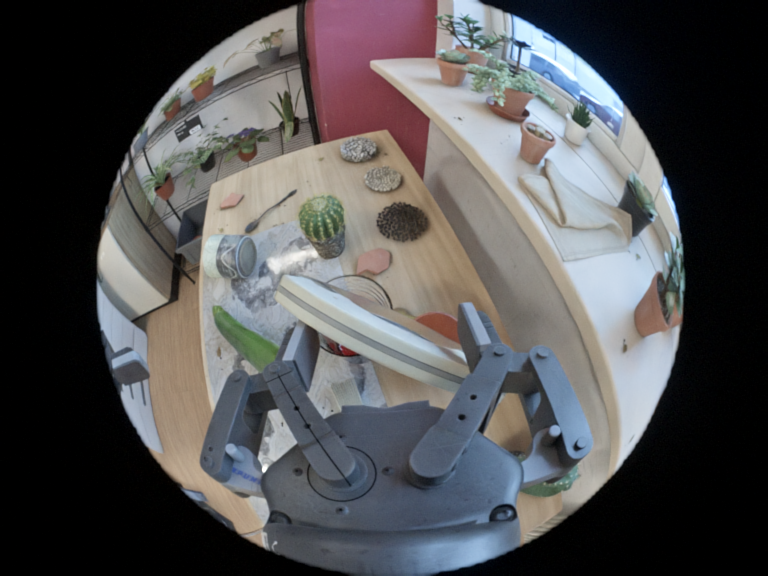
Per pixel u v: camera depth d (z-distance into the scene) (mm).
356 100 776
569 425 66
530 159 342
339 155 609
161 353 1090
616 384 197
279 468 66
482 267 968
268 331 407
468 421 73
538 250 301
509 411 350
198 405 987
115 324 737
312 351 140
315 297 132
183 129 583
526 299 748
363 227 502
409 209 507
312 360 138
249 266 436
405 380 378
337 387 367
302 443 70
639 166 300
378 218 512
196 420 945
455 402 81
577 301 252
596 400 480
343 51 582
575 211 283
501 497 51
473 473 61
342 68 643
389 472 65
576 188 330
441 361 127
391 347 127
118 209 601
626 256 276
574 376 576
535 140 303
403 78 503
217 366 375
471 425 72
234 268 395
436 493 57
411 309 428
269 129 1086
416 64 576
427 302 434
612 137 358
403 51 634
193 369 1073
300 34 488
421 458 62
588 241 282
